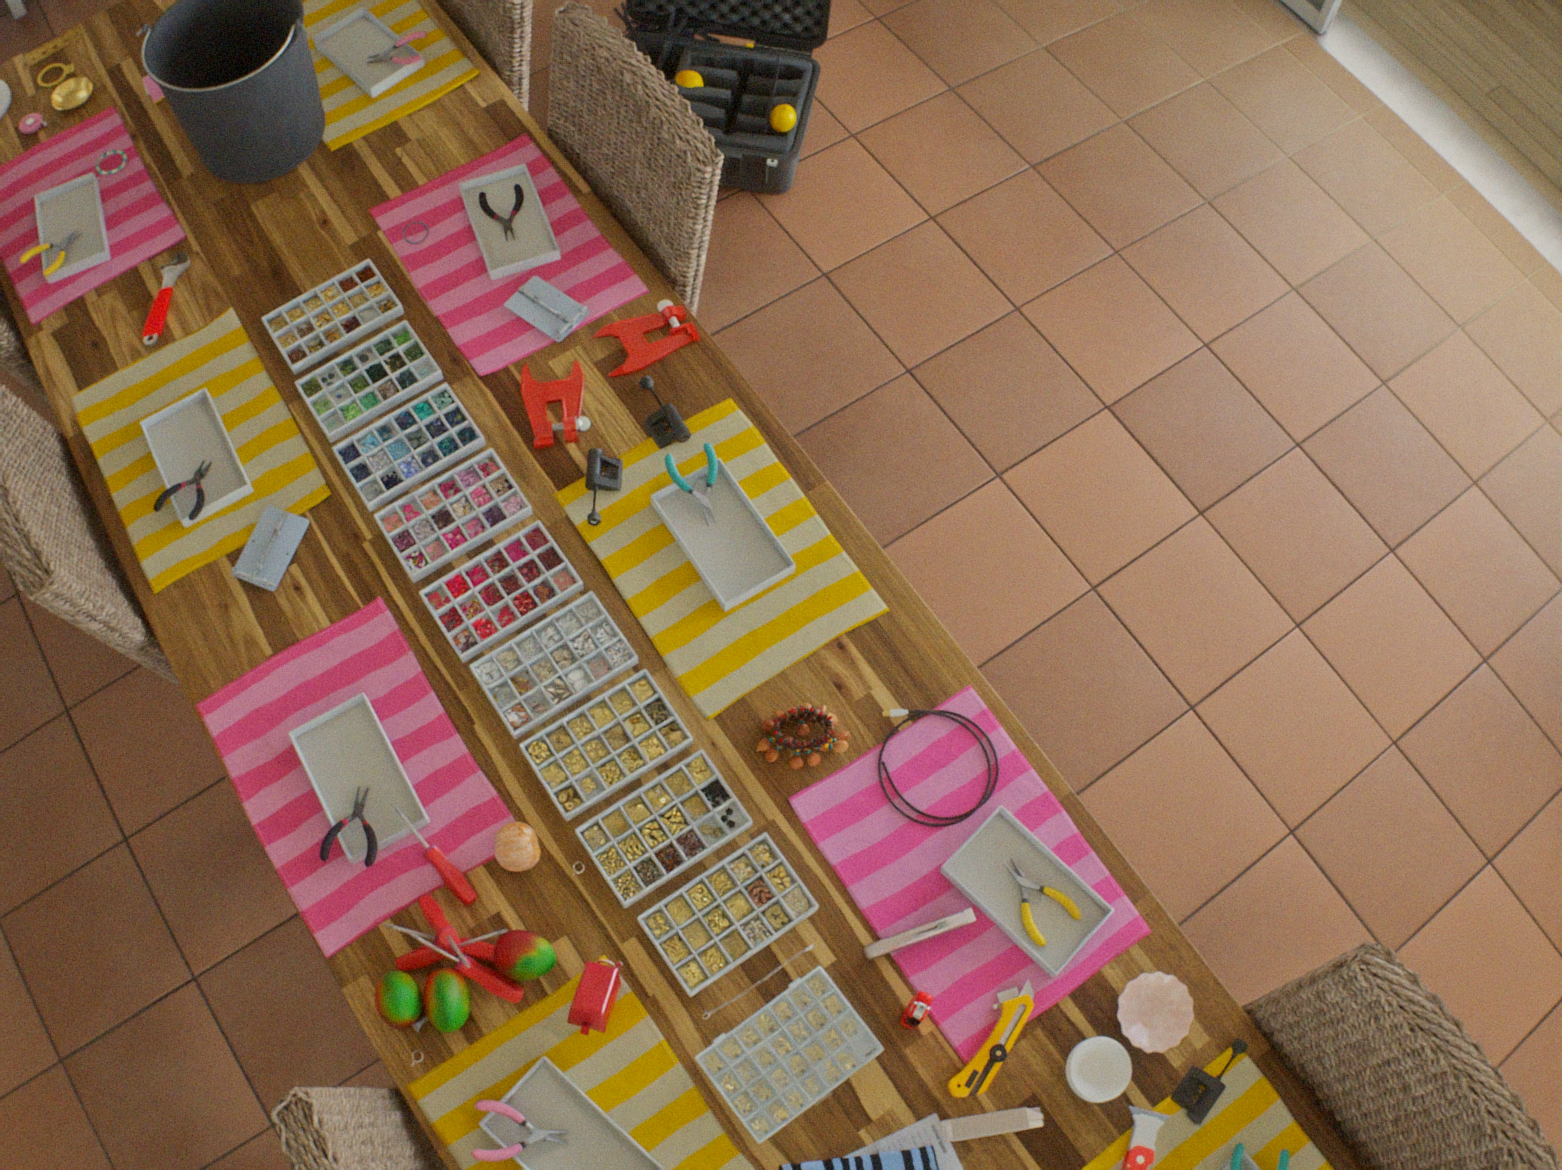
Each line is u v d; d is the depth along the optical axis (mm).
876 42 3531
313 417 2105
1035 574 2870
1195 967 1790
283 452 2073
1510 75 3651
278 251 2245
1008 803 1881
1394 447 3049
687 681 1940
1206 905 2581
